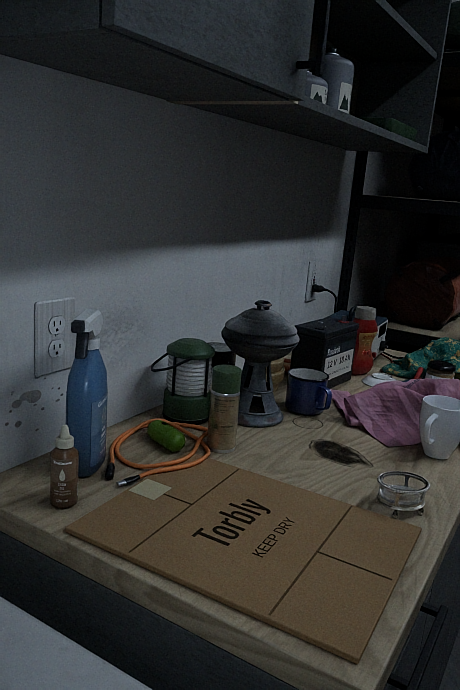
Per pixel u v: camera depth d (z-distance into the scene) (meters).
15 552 0.831
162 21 0.648
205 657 0.675
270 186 1.498
